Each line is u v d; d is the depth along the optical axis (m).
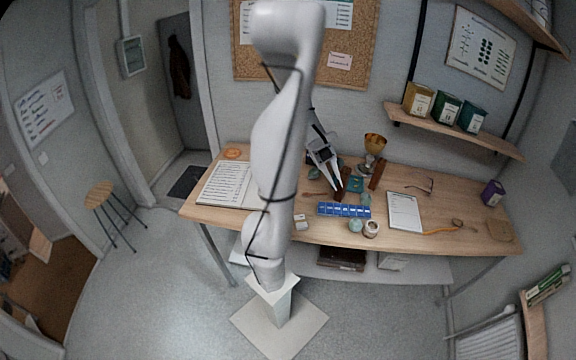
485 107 0.718
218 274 1.462
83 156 1.106
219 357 1.015
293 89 0.272
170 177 2.234
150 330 1.050
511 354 0.393
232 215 0.780
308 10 0.203
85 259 1.315
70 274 1.145
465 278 1.128
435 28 0.559
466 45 0.549
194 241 1.654
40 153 0.654
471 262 1.110
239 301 1.325
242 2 0.615
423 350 1.021
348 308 1.314
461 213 0.820
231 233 1.743
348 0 0.567
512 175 0.814
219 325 1.180
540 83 0.459
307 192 0.878
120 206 1.633
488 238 0.705
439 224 0.773
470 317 0.925
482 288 0.914
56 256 1.213
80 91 0.902
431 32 0.579
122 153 1.376
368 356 1.049
